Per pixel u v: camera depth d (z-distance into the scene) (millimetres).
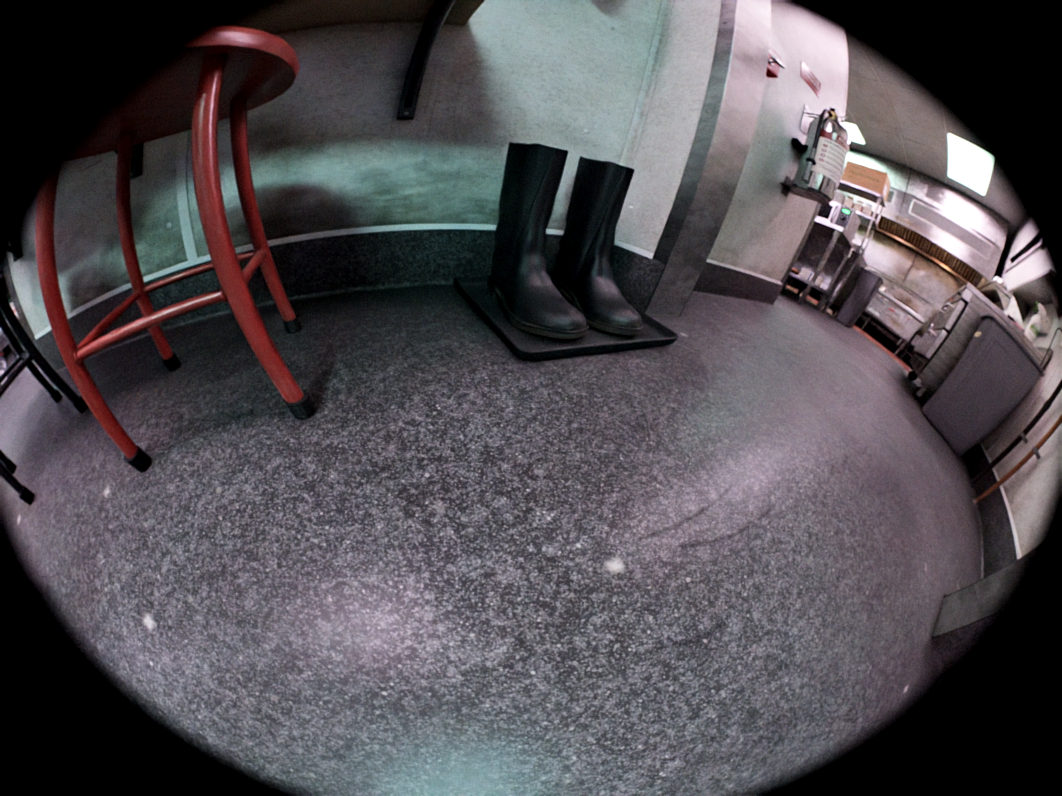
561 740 66
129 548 82
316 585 148
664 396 398
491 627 151
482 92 290
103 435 146
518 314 474
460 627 148
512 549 207
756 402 428
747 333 717
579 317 448
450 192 468
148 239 208
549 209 427
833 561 188
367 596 153
